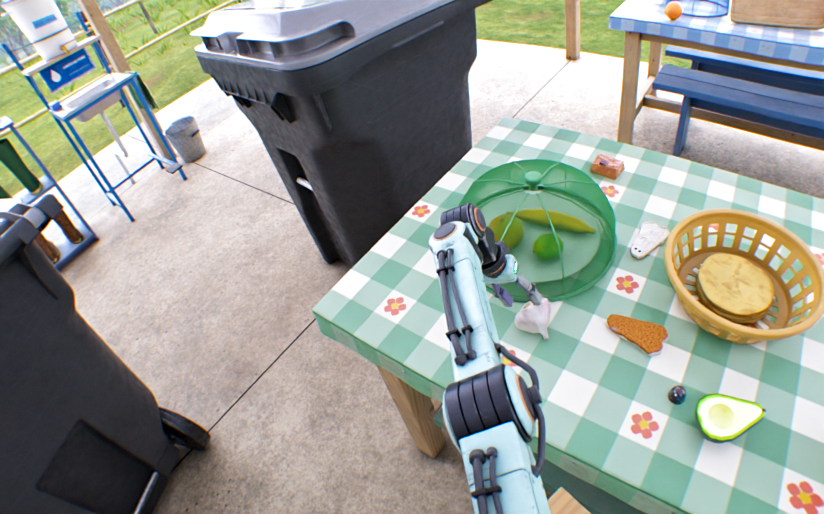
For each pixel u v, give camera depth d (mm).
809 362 595
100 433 1059
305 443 1460
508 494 285
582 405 643
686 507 503
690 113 2099
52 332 918
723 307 665
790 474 495
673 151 2094
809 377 579
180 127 3154
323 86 1072
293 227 2329
